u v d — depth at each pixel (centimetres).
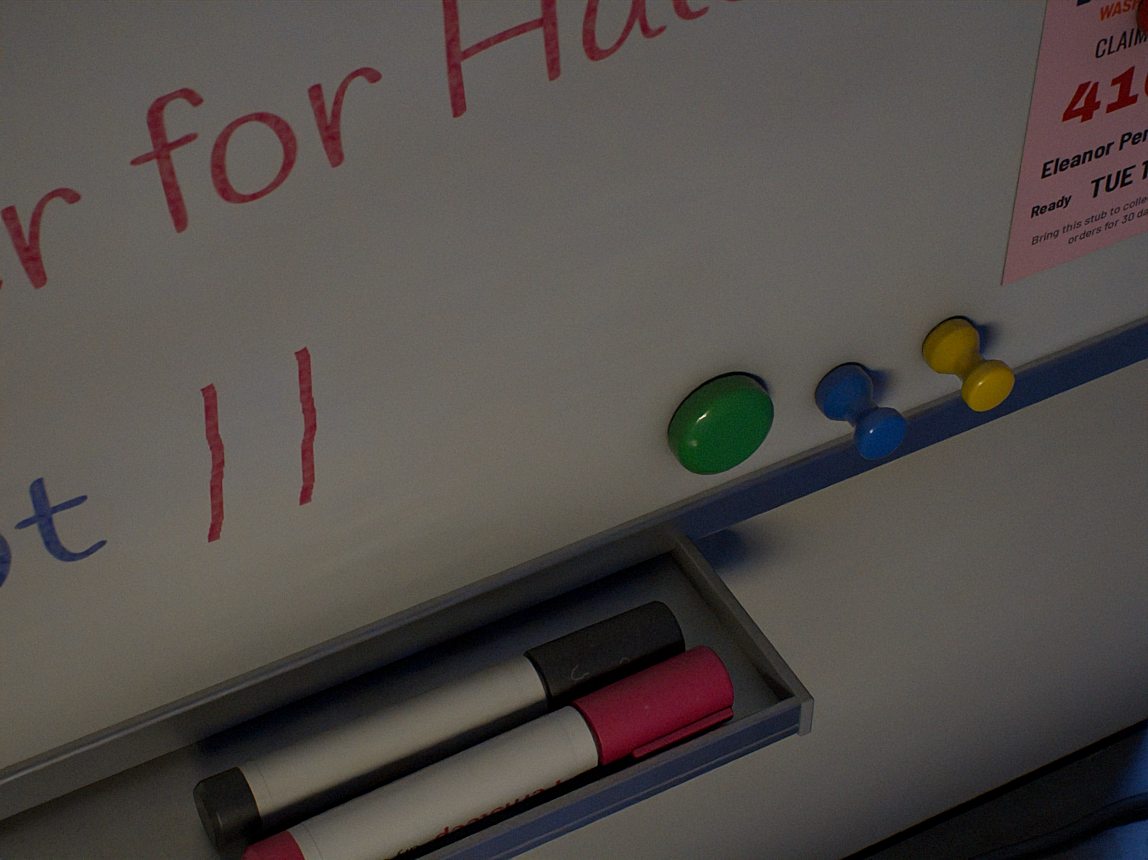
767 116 64.4
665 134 63.1
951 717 89.7
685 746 68.1
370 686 70.6
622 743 67.8
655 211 64.7
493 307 64.0
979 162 69.6
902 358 73.6
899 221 69.6
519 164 61.3
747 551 77.5
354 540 67.1
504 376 65.8
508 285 63.8
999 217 71.6
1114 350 77.9
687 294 67.3
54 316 57.4
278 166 57.7
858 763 88.6
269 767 66.4
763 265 68.0
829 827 90.4
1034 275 74.1
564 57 59.8
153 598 64.7
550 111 60.7
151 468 61.8
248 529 64.8
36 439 59.4
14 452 59.4
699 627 72.1
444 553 69.2
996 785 94.4
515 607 71.6
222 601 66.1
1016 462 81.5
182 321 59.3
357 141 58.4
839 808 89.9
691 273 66.8
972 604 85.6
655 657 69.7
